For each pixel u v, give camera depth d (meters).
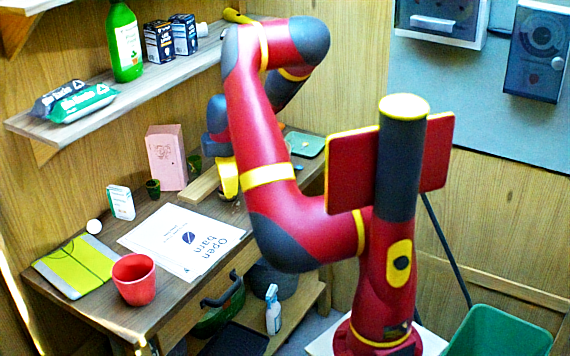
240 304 2.141
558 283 1.750
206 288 1.409
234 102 1.033
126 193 1.524
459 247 1.908
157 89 1.348
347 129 1.921
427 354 1.174
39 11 0.986
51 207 1.428
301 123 2.019
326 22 1.751
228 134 1.475
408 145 0.866
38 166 1.351
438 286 2.050
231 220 1.565
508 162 1.645
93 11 1.369
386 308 1.053
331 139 0.879
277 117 2.068
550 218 1.654
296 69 1.183
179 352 1.867
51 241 1.458
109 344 1.791
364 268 1.072
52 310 1.522
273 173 1.004
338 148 0.889
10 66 1.200
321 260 1.009
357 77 1.793
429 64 1.617
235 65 1.035
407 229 0.967
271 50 1.063
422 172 0.982
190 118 1.859
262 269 2.057
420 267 2.053
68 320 1.591
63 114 1.156
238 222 1.556
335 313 2.429
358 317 1.099
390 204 0.934
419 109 0.845
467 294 1.778
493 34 1.463
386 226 0.962
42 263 1.396
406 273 1.017
